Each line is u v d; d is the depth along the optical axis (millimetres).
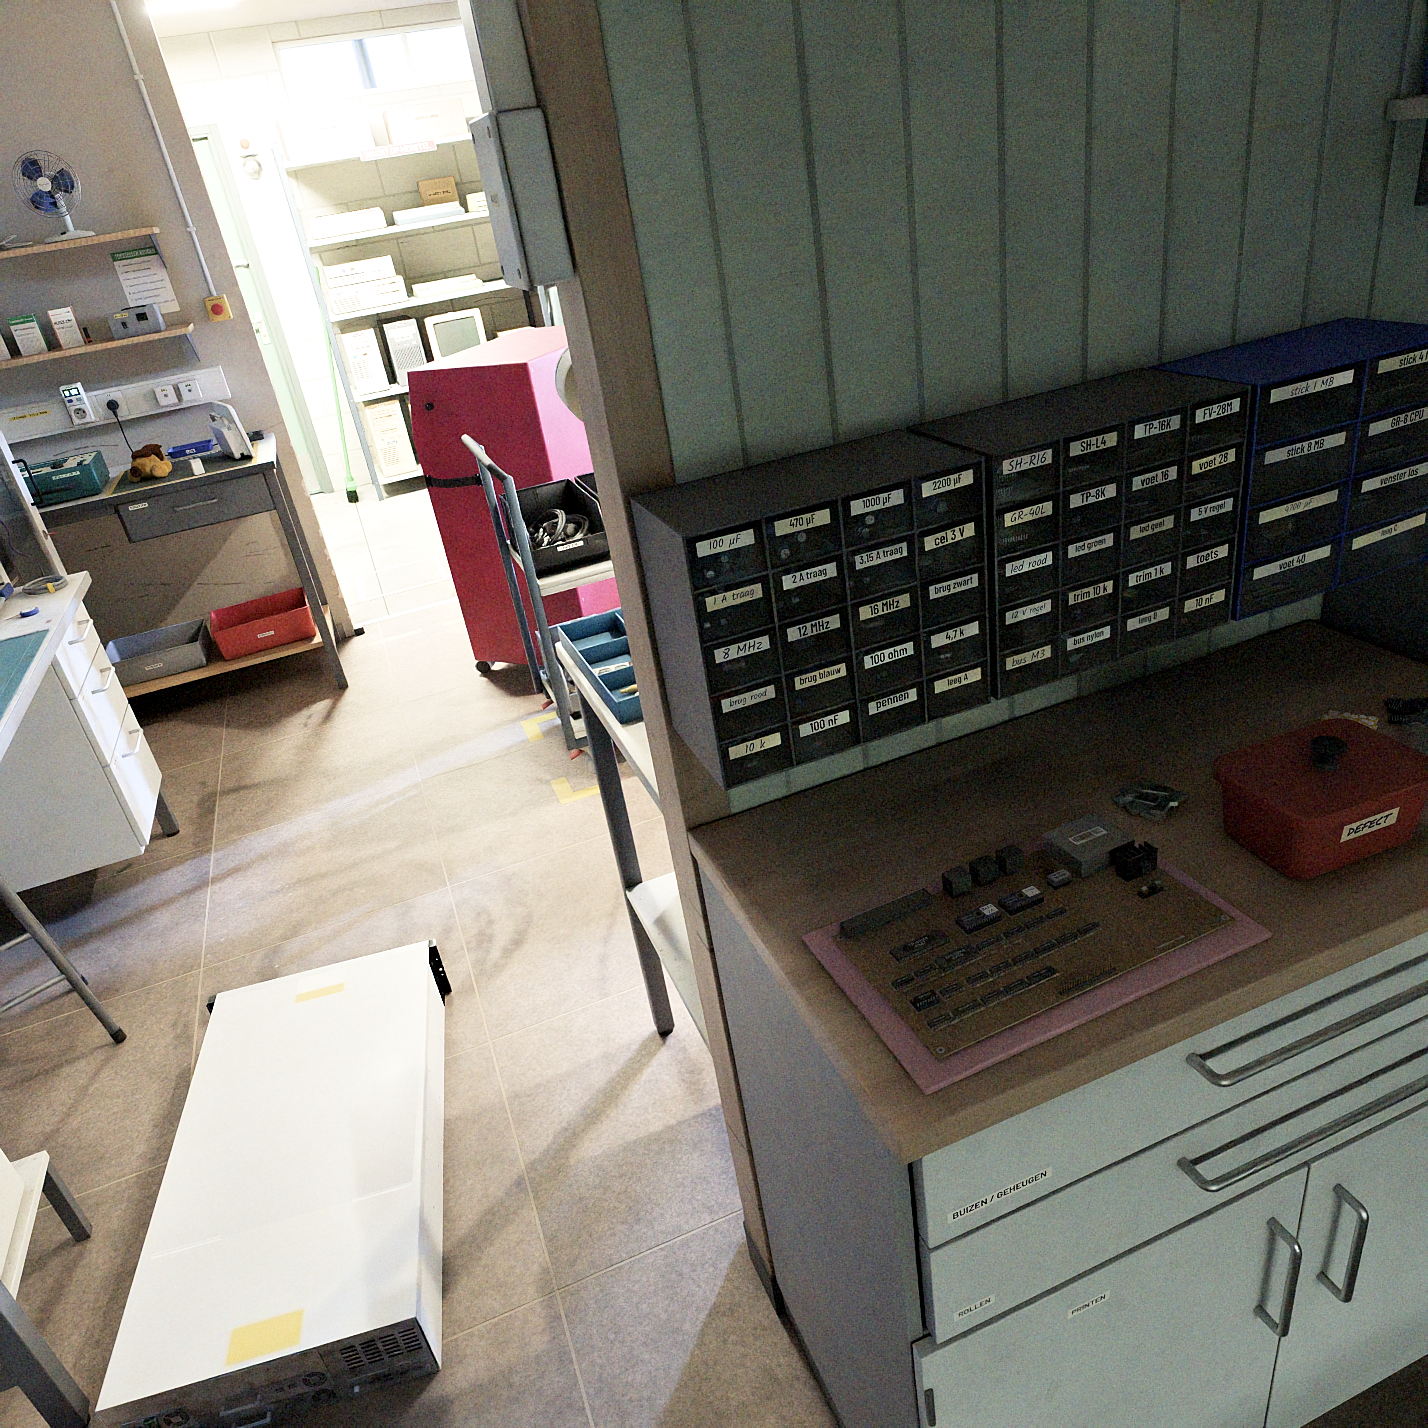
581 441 3399
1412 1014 982
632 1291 1648
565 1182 1845
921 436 1024
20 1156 2090
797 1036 988
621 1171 1847
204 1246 1679
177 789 3386
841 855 1085
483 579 3583
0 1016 2492
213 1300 1592
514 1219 1794
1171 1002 848
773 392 1007
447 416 3315
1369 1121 1034
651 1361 1547
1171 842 1024
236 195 5876
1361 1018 886
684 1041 2096
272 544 4131
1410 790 918
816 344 1003
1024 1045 825
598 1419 1487
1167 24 1000
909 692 1010
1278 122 1083
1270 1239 1057
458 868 2752
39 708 2475
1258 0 1023
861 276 993
